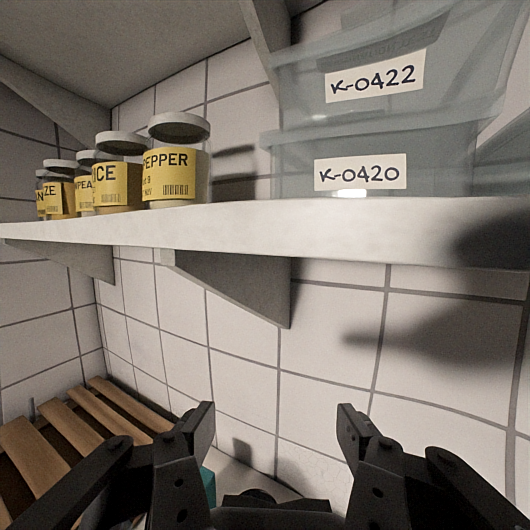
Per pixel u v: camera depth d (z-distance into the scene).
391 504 0.050
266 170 0.344
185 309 0.457
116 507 0.068
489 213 0.054
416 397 0.276
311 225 0.078
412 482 0.068
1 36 0.350
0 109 0.464
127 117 0.496
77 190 0.336
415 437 0.280
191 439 0.087
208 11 0.285
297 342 0.351
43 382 0.544
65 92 0.442
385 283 0.286
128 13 0.291
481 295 0.233
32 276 0.514
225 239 0.094
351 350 0.313
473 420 0.249
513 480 0.242
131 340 0.579
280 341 0.366
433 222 0.060
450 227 0.058
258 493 0.365
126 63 0.374
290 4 0.275
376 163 0.115
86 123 0.479
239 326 0.399
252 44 0.329
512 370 0.228
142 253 0.506
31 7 0.303
